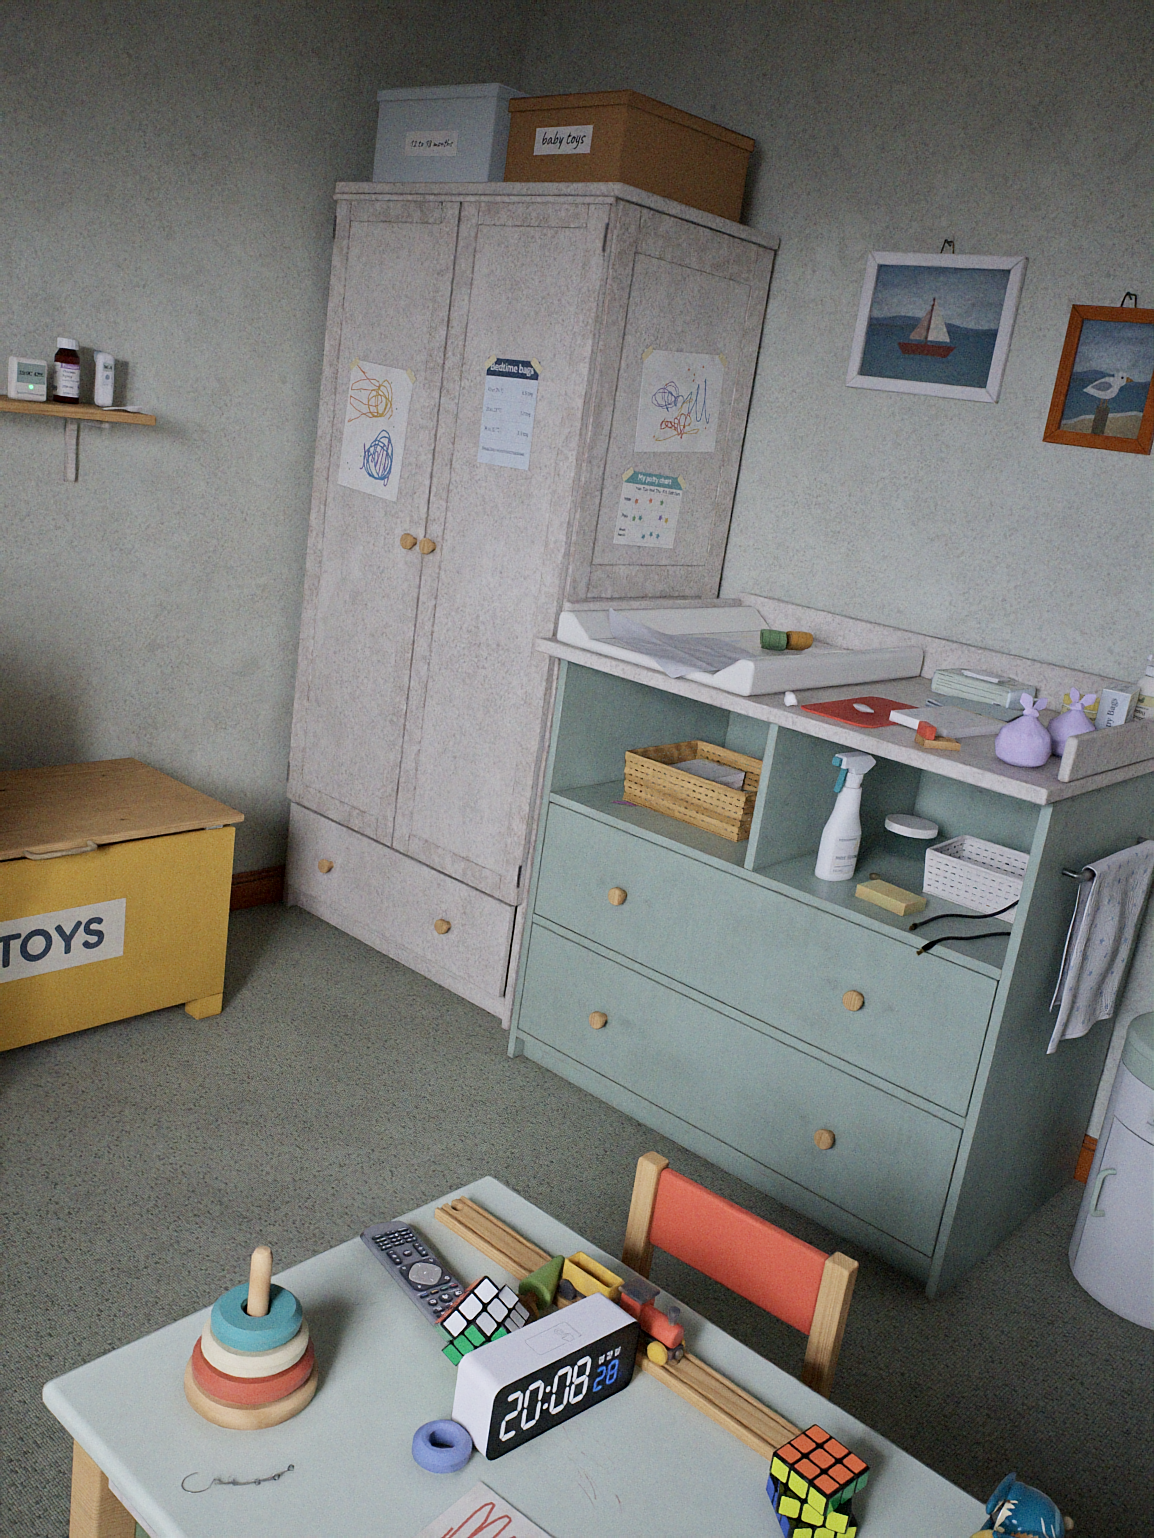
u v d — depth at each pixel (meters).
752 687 2.246
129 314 2.732
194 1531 0.972
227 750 3.213
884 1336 2.089
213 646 3.103
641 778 2.705
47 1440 1.665
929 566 2.727
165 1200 2.168
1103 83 2.406
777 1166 2.373
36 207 2.538
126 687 2.963
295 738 3.279
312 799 3.260
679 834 2.495
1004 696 2.459
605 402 2.595
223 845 2.692
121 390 2.764
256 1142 2.365
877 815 2.654
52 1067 2.512
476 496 2.783
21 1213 2.085
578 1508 1.041
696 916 2.435
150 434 2.839
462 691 2.873
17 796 2.604
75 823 2.505
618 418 2.642
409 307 2.857
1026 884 2.010
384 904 3.124
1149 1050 2.166
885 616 2.805
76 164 2.571
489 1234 1.345
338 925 3.328
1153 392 2.387
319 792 3.238
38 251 2.563
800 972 2.297
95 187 2.610
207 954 2.738
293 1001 2.911
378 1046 2.768
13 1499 1.574
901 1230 2.218
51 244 2.577
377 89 3.020
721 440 2.910
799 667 2.341
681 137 2.615
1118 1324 2.203
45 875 2.413
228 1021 2.782
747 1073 2.395
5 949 2.393
